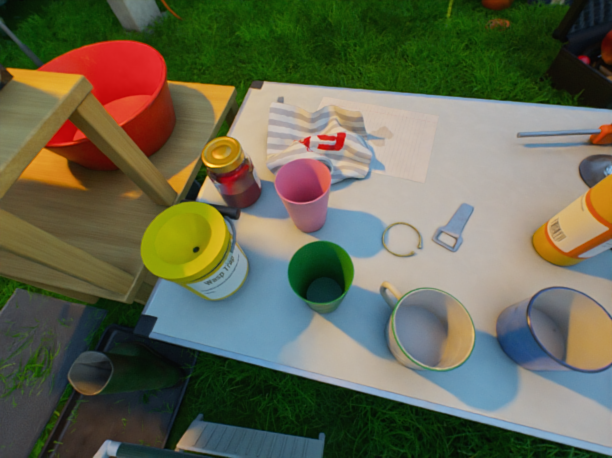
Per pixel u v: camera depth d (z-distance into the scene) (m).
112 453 0.476
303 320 0.405
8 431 0.878
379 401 0.832
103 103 0.679
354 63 1.546
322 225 0.465
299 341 0.393
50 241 0.338
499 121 0.547
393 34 1.633
